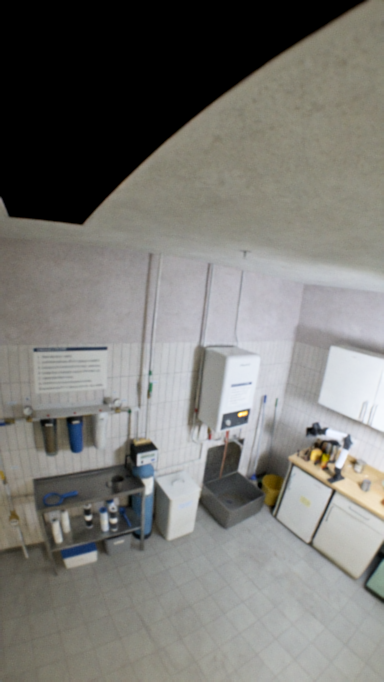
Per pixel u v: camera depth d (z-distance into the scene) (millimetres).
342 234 764
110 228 1126
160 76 205
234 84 210
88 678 980
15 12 113
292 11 116
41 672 943
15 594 1405
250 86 207
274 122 293
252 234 998
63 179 499
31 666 959
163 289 2054
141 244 1545
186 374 2356
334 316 2658
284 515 2538
